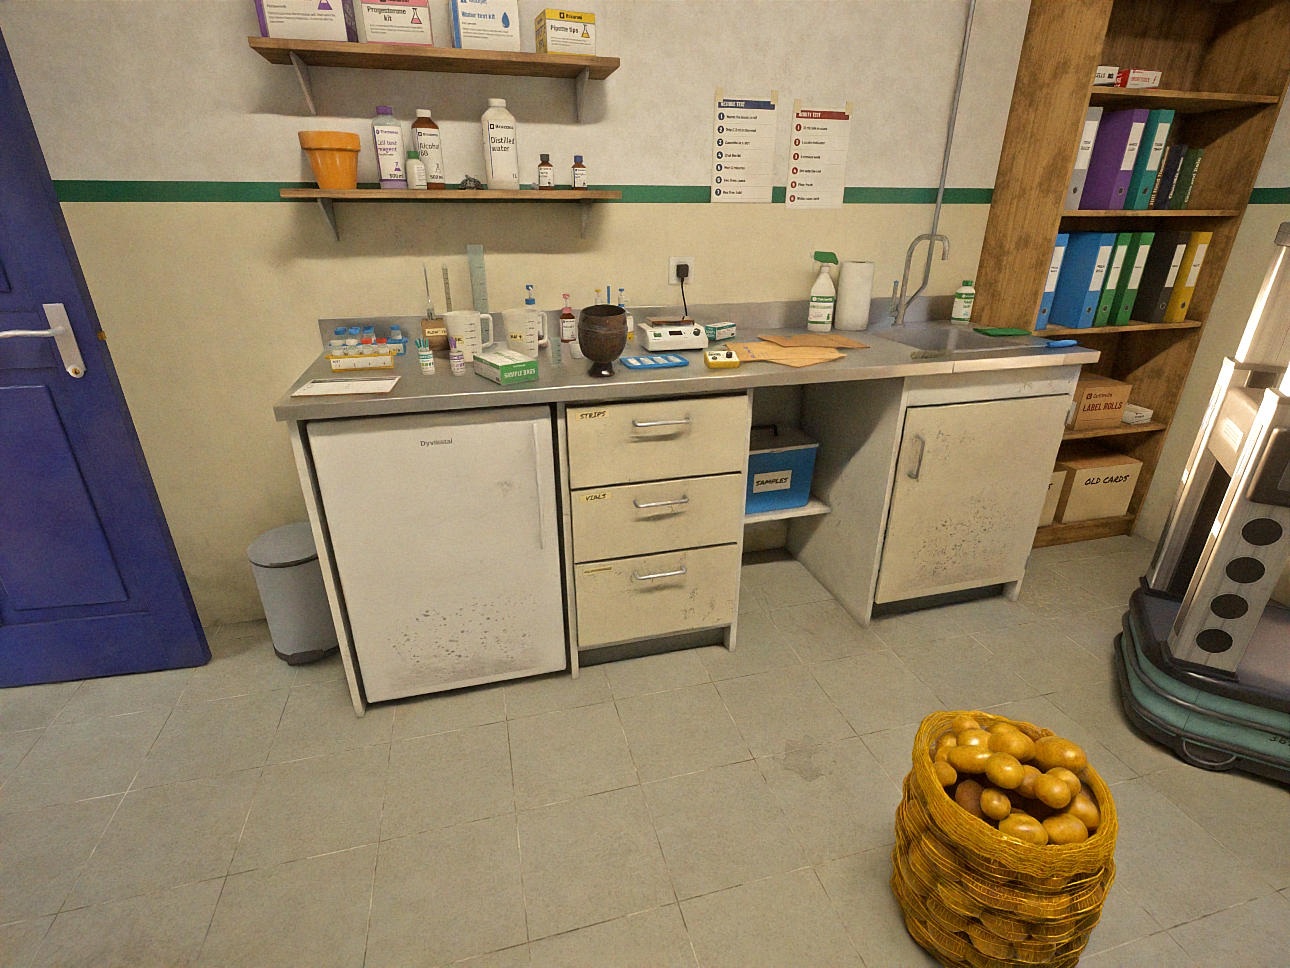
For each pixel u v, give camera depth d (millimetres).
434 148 1690
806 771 1602
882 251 2260
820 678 1918
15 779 1578
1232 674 1506
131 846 1413
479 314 1742
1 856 1391
